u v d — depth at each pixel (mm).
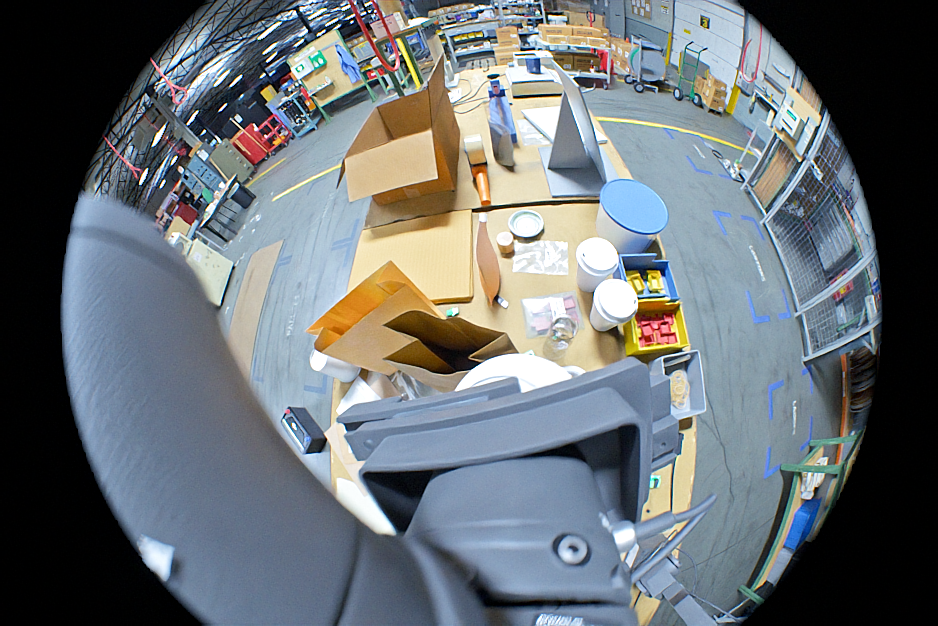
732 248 1262
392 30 614
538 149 764
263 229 2768
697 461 930
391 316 427
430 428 76
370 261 729
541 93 916
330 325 413
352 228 2138
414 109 787
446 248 678
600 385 67
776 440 686
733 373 1023
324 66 2538
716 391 1034
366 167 618
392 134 897
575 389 68
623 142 1836
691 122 1806
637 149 1774
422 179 609
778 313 973
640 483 50
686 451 384
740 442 844
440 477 59
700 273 1295
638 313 521
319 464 1448
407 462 60
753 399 901
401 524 68
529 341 566
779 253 1024
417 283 661
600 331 535
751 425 846
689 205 1471
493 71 1177
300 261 2197
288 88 3506
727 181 1439
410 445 70
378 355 502
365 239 770
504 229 682
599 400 61
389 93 3531
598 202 668
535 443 54
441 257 672
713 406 1012
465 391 94
